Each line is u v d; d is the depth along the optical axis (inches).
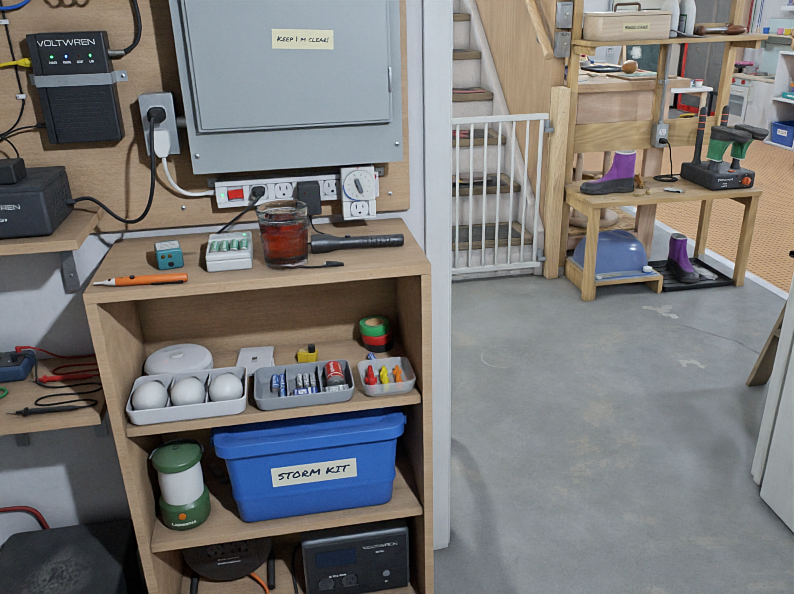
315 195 51.29
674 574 66.47
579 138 127.56
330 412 50.14
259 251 49.72
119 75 48.30
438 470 66.46
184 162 51.33
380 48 46.37
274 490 52.59
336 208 54.67
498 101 149.45
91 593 53.92
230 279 44.89
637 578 66.13
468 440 87.22
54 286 53.90
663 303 123.53
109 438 59.74
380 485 54.21
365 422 52.57
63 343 55.78
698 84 236.05
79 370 53.95
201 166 48.12
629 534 71.49
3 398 50.39
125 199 51.62
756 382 97.15
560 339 111.81
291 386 52.15
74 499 61.44
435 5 50.30
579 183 130.12
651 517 73.70
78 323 55.36
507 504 76.14
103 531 60.21
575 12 118.04
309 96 46.76
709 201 136.45
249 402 50.53
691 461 82.22
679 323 116.02
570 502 76.18
